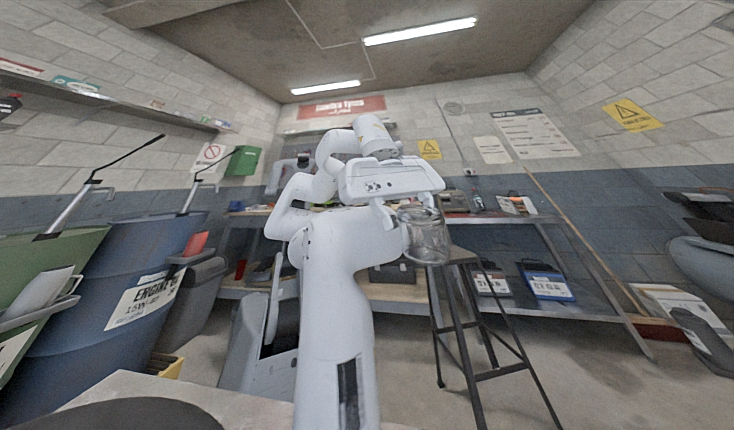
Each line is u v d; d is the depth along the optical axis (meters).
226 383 0.855
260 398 0.289
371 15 1.826
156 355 1.097
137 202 1.501
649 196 1.748
